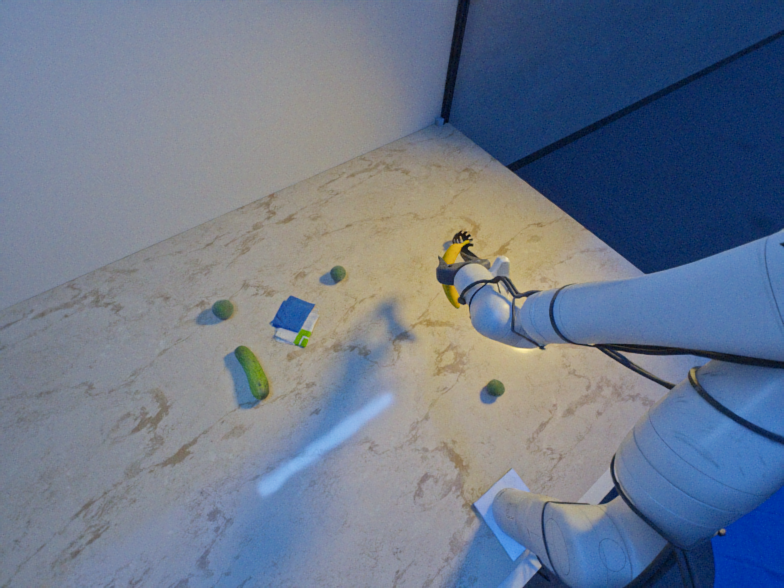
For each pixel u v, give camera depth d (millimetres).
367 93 1057
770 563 1172
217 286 936
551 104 1878
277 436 735
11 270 831
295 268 971
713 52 2661
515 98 1645
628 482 301
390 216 1083
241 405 768
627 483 303
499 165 1221
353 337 860
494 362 828
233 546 633
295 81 895
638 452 290
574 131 2318
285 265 977
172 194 928
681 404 268
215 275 956
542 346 416
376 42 948
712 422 246
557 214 1095
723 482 237
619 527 386
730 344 200
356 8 848
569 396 786
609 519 395
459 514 663
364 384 796
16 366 811
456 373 813
